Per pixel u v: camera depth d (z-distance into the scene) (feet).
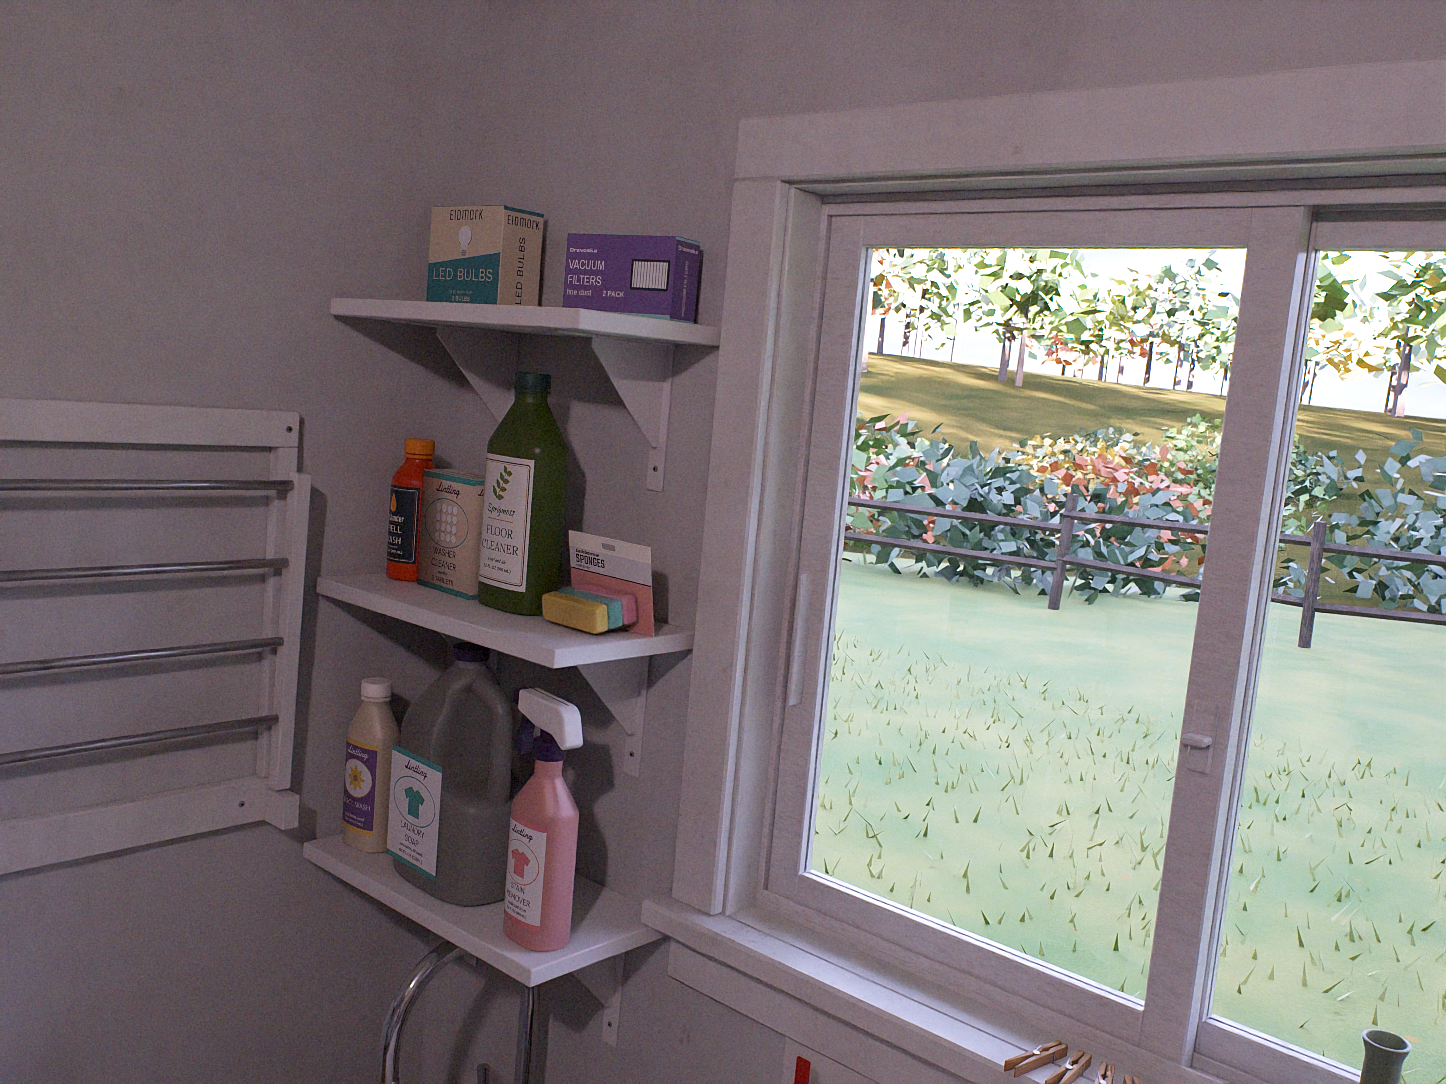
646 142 4.587
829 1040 4.123
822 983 4.016
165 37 4.233
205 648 4.502
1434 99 2.882
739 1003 4.373
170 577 4.516
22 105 3.947
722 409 4.314
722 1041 4.494
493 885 4.582
